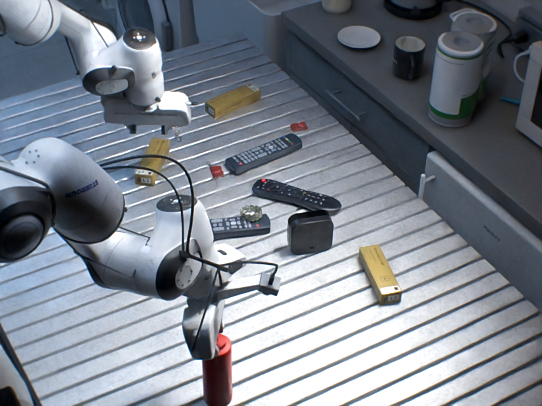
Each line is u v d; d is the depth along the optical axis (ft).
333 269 7.261
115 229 4.772
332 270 7.253
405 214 7.745
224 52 9.520
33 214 4.123
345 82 9.376
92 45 7.005
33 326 6.772
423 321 6.878
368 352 6.653
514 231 7.714
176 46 12.316
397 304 7.000
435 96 8.290
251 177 8.062
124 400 6.302
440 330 6.815
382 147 9.197
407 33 9.577
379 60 9.187
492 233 7.969
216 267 5.280
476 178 7.993
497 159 8.067
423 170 8.737
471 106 8.315
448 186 8.290
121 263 5.300
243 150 8.336
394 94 8.759
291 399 6.337
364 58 9.208
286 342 6.751
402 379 6.528
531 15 9.141
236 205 7.792
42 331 6.738
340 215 7.723
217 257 5.617
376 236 7.544
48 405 6.254
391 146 9.058
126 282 5.310
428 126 8.399
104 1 13.202
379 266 7.137
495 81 8.961
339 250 7.418
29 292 7.020
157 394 6.365
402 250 7.429
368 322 6.864
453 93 8.159
